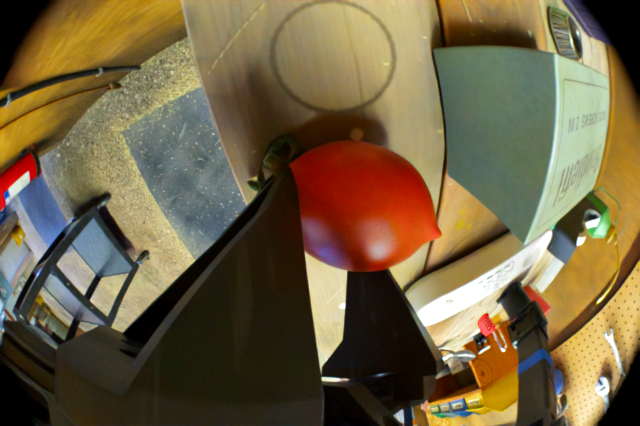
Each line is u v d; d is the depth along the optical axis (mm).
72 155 707
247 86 86
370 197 62
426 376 66
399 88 93
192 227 1191
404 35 74
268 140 105
